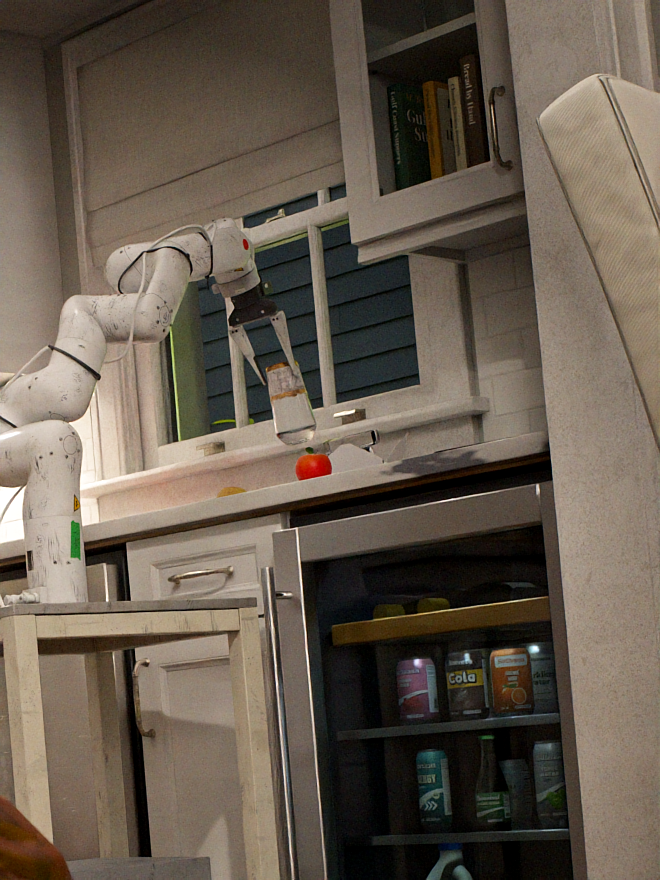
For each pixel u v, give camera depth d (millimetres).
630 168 1560
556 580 3033
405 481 3279
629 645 2689
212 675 3642
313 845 3411
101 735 3623
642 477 2669
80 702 3834
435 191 3588
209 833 3660
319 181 4140
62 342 3424
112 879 3203
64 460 3336
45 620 3094
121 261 3541
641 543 2670
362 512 3369
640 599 2674
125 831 3631
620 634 2699
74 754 3851
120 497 4677
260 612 3539
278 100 4210
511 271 3862
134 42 4529
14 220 4752
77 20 4726
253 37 4260
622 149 1564
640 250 1553
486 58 3494
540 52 2759
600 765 2728
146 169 4503
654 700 2663
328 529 3364
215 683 3637
